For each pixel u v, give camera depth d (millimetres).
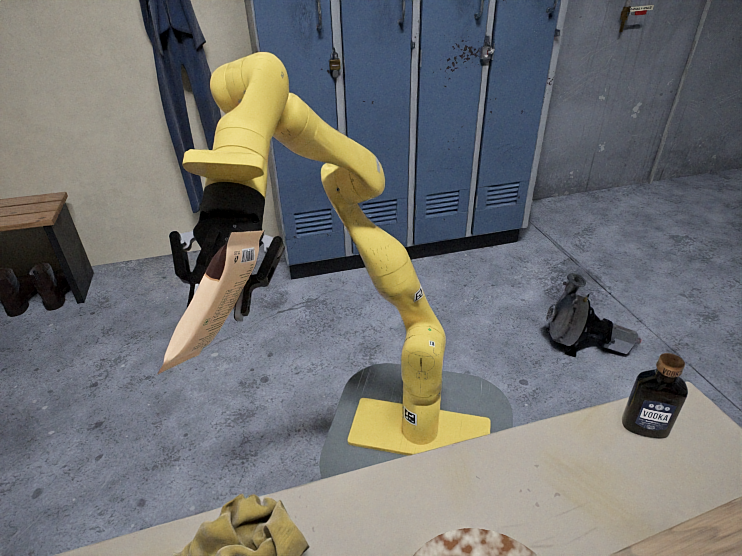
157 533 671
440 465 741
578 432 784
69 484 1569
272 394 1841
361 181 916
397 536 658
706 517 656
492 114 2175
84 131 2230
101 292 2382
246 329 2139
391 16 1861
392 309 2226
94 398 1849
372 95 1998
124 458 1638
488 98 2131
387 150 2140
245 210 607
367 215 2293
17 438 1715
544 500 695
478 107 2144
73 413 1795
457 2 1894
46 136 2204
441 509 687
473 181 2333
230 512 667
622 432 783
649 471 728
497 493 704
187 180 2328
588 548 642
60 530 1452
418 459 750
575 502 692
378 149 2128
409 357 1125
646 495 699
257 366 1959
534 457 749
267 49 1814
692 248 2572
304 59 1863
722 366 1908
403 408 1249
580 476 723
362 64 1925
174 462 1620
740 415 1724
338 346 2040
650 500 693
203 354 2021
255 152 638
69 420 1770
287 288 2373
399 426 1331
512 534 658
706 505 686
